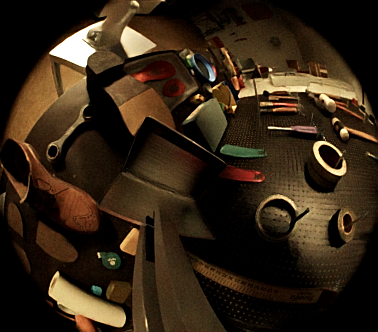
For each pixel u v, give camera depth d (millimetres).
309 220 123
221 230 226
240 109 554
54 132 93
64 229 112
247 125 419
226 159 361
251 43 1280
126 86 133
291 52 788
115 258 189
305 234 114
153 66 223
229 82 572
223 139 443
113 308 90
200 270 168
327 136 159
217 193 297
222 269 153
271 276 106
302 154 206
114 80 120
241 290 108
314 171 141
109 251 192
